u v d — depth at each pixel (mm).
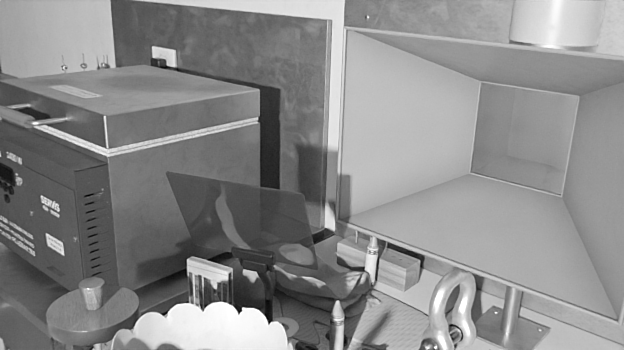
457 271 758
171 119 888
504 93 719
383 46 698
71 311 656
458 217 713
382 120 728
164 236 930
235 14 1190
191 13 1278
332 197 1153
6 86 987
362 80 707
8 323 977
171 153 902
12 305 909
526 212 693
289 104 1149
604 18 754
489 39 859
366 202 760
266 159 1228
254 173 1050
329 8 1054
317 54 1075
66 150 874
